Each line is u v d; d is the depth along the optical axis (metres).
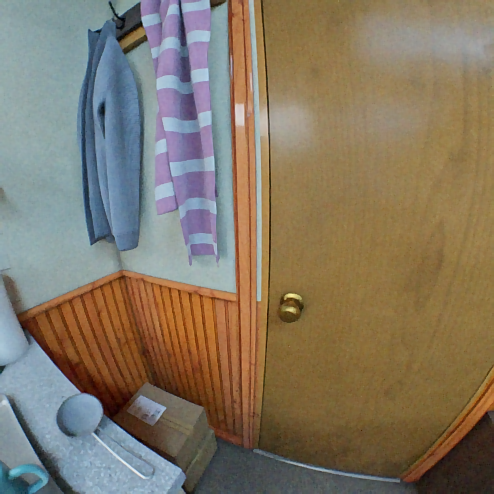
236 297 0.568
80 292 0.594
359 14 0.270
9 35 0.250
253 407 0.681
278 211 0.472
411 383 0.420
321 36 0.320
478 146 0.251
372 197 0.379
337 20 0.293
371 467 0.545
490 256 0.283
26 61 0.320
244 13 0.352
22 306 0.420
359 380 0.486
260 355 0.604
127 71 0.474
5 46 0.255
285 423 0.652
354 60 0.312
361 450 0.543
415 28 0.233
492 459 0.213
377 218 0.385
